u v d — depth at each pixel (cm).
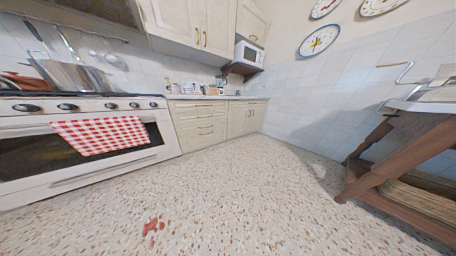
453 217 36.0
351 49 71.4
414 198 43.9
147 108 59.1
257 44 114.3
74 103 42.8
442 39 48.7
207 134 99.0
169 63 97.5
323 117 94.2
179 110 71.0
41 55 59.8
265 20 106.0
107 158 58.0
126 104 52.8
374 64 65.4
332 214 50.2
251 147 117.8
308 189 64.0
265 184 67.4
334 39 74.3
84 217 47.9
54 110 40.6
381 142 70.8
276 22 106.6
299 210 51.9
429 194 38.1
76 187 55.9
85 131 44.0
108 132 48.7
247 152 106.9
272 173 77.3
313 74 92.2
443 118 28.7
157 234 42.3
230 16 84.6
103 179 62.1
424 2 49.8
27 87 50.4
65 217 47.9
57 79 46.3
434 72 51.8
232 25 88.6
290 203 55.3
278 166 85.3
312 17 82.1
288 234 42.7
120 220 46.9
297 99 108.7
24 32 54.4
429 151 31.1
